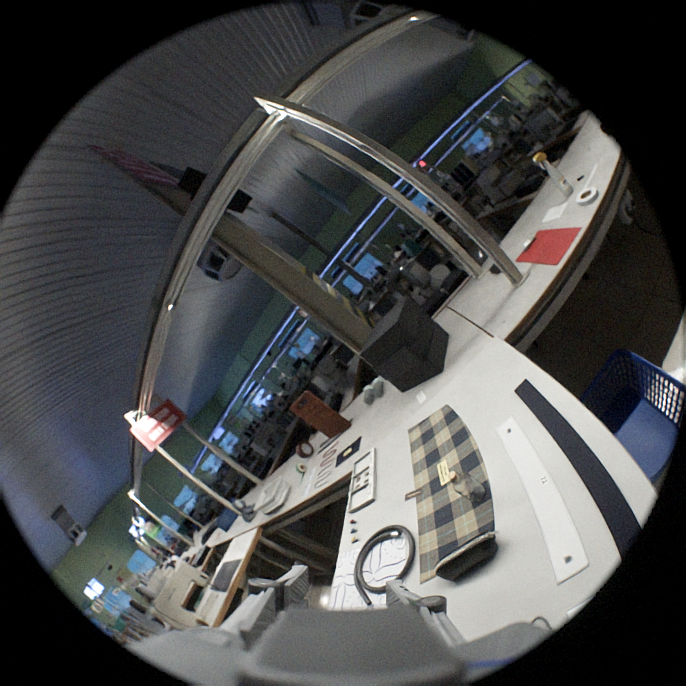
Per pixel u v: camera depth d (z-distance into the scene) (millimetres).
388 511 529
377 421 1098
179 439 13644
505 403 445
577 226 474
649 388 320
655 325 366
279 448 2683
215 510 3542
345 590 391
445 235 1054
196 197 956
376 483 668
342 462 1085
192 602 1218
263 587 90
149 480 10174
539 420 329
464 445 478
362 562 433
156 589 710
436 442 575
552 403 321
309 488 1172
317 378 2086
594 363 753
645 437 295
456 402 616
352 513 642
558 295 552
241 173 951
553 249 583
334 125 633
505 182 1213
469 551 240
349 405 1635
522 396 403
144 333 1337
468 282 1196
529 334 626
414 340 916
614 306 699
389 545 428
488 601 163
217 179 922
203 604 859
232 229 1565
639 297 499
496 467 359
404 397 1032
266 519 1312
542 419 323
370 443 1001
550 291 554
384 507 553
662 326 314
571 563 106
